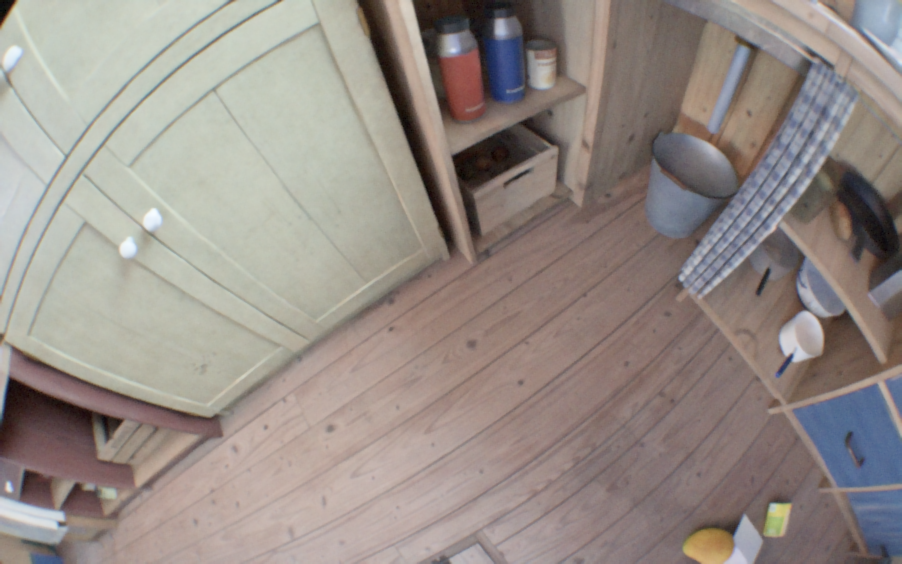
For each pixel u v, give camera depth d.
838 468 0.465
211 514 0.763
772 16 0.230
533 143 0.978
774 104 0.626
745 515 0.607
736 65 0.487
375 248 0.810
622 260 0.997
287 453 0.855
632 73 0.680
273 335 0.785
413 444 0.840
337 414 0.896
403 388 0.911
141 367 0.527
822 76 0.217
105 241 0.317
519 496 0.751
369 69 0.449
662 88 0.800
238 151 0.418
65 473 0.372
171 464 0.826
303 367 0.972
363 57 0.425
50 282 0.240
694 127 0.971
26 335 0.206
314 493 0.796
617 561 0.633
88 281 0.319
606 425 0.800
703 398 0.784
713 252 0.632
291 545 0.722
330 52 0.391
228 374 0.774
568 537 0.686
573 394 0.848
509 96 0.667
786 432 0.679
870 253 0.402
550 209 1.111
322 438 0.868
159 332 0.520
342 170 0.584
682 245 0.993
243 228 0.527
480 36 0.665
